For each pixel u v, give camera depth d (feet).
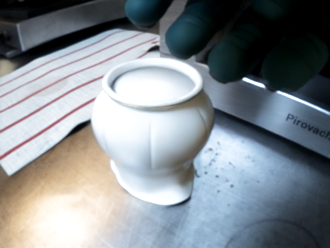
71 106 1.009
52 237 0.545
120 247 0.540
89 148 0.816
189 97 0.455
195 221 0.604
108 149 0.511
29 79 1.230
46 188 0.674
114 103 0.476
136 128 0.458
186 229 0.585
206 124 0.511
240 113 0.851
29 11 1.320
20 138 0.844
